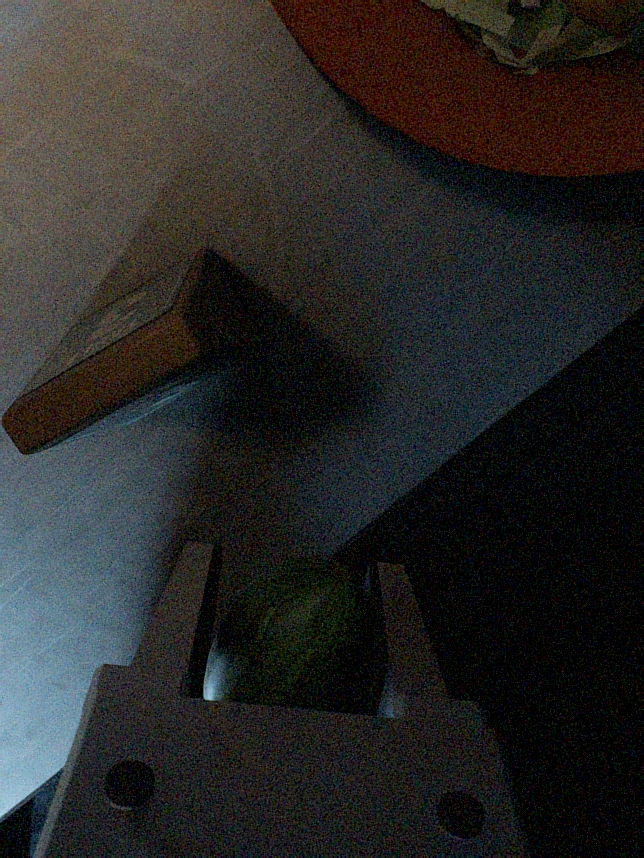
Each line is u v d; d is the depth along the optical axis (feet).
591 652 4.269
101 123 0.899
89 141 0.905
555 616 4.229
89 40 0.878
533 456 4.017
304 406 0.967
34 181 0.920
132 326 0.743
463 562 4.184
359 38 0.804
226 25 0.865
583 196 0.887
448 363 0.943
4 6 0.874
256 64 0.873
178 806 0.341
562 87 0.813
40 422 0.721
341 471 0.985
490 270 0.913
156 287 0.855
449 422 0.961
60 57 0.884
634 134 0.808
